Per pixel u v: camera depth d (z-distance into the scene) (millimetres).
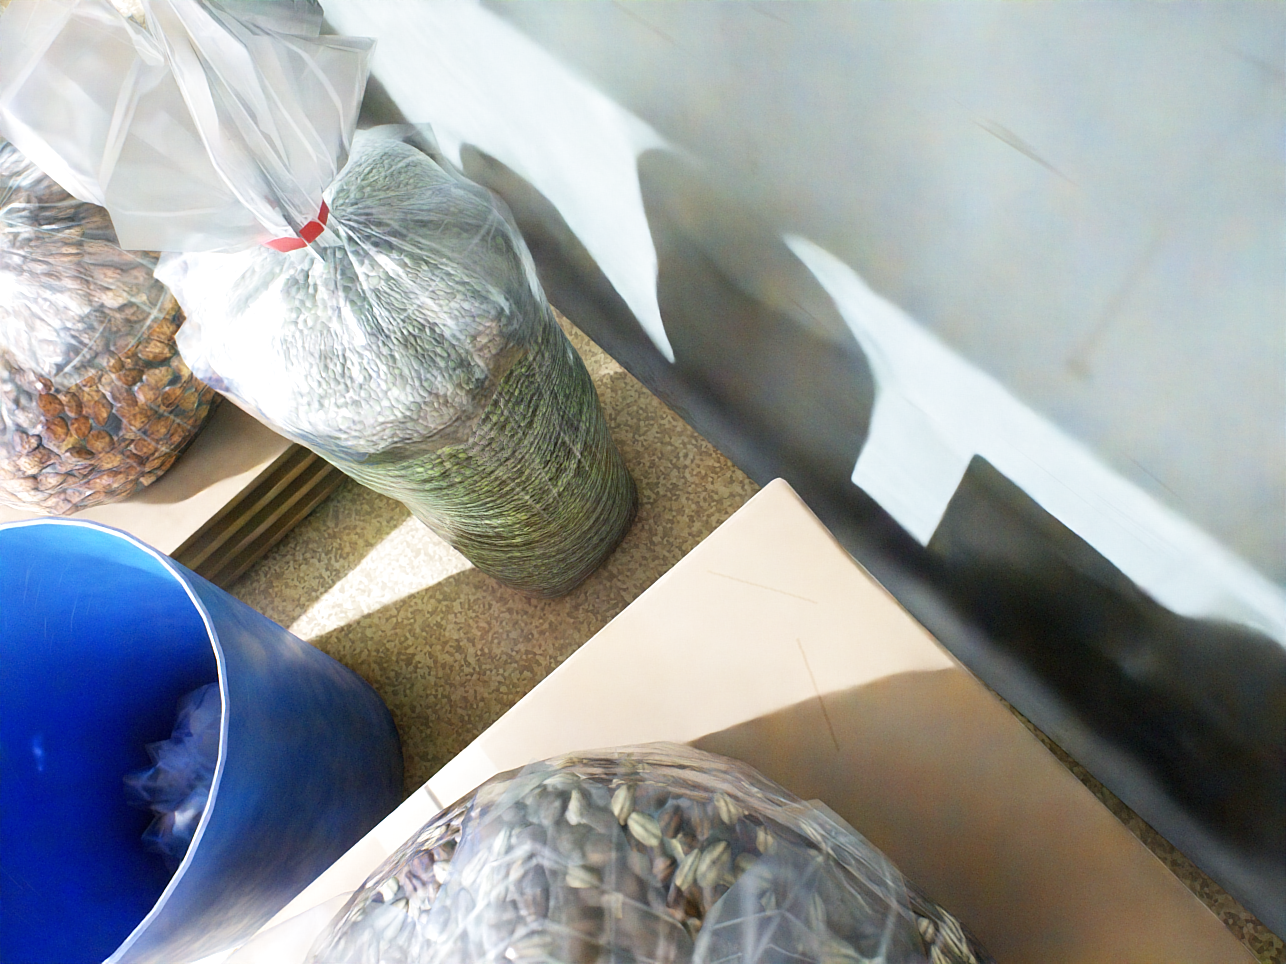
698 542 627
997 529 484
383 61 699
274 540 647
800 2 302
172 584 490
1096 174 261
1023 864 323
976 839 328
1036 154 273
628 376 677
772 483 383
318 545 661
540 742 358
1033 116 263
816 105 335
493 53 527
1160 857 528
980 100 274
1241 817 520
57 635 503
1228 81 212
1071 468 385
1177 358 290
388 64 695
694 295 567
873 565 698
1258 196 228
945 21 262
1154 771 570
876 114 314
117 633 531
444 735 603
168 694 599
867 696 349
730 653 361
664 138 444
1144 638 448
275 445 595
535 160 605
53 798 530
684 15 357
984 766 335
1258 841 527
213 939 427
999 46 254
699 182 450
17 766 510
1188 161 235
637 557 629
